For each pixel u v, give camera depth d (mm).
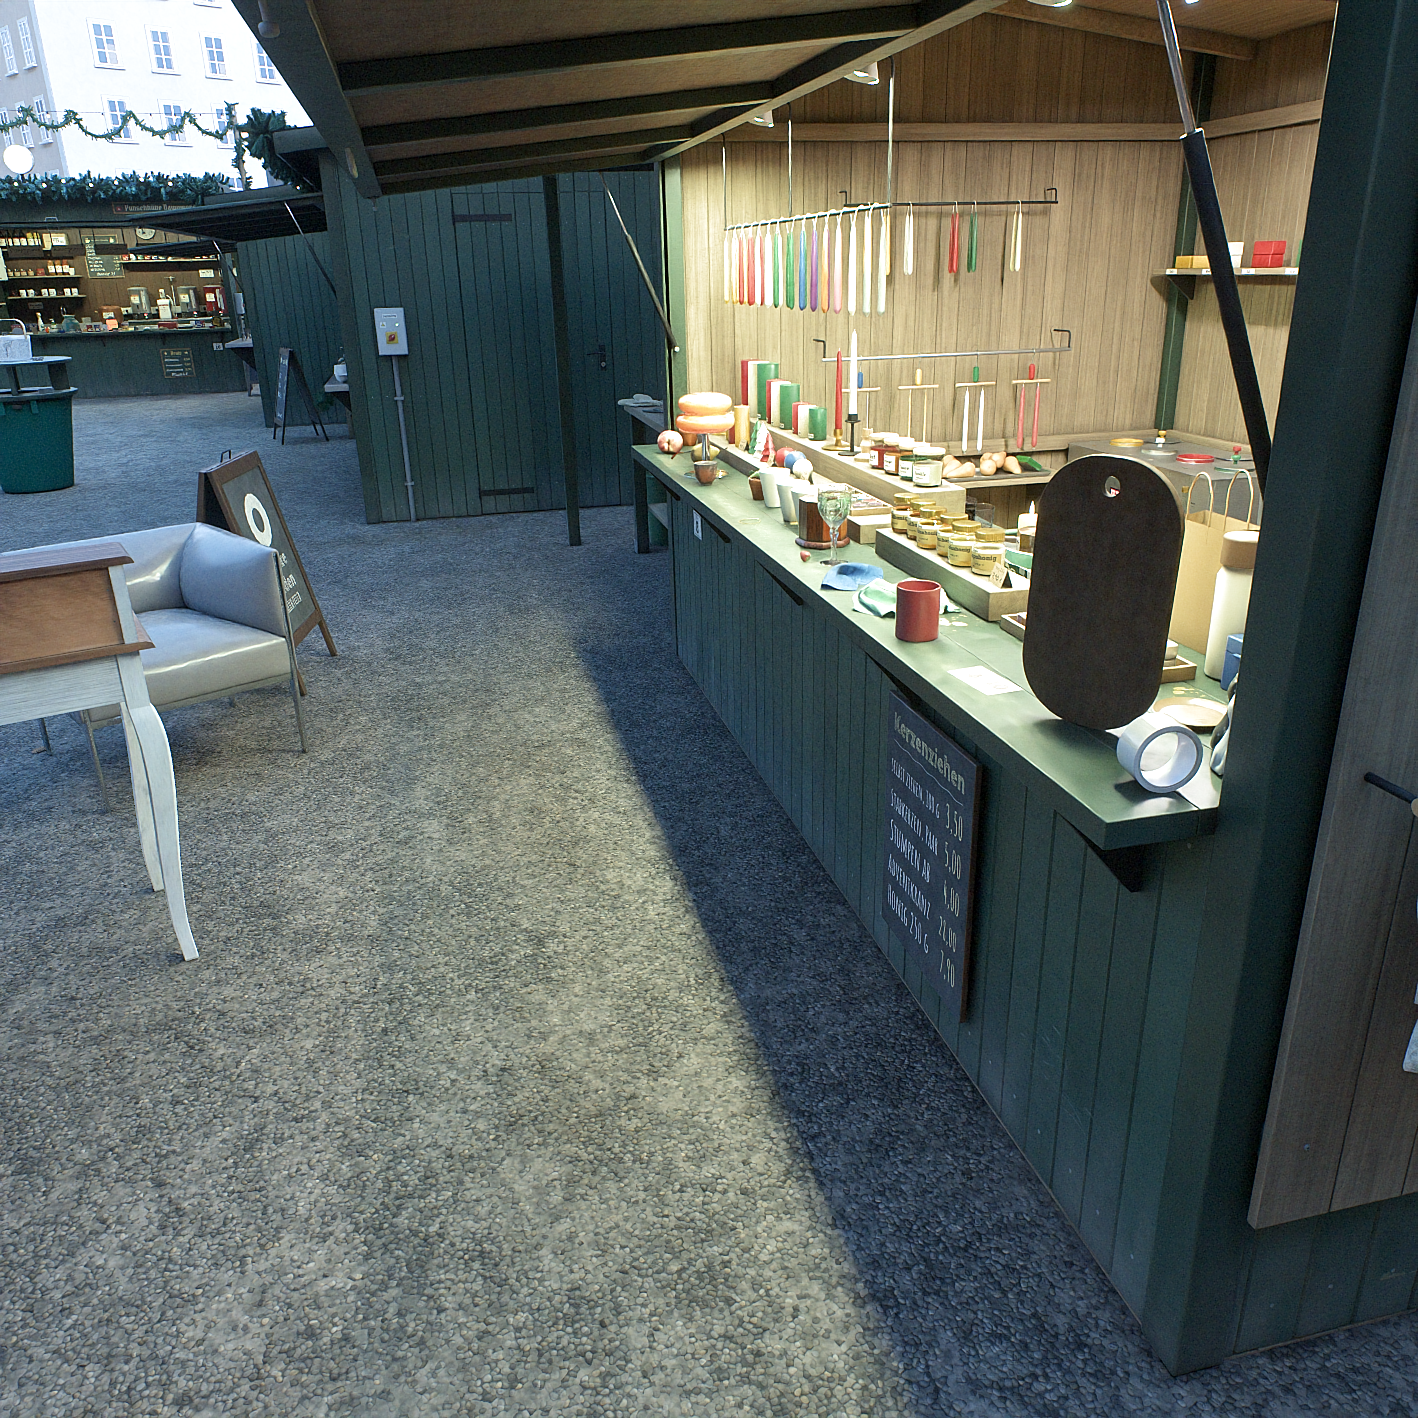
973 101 4460
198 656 3688
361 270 7146
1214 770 1546
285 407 11318
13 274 17598
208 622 3829
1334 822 1353
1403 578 1254
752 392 4281
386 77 1714
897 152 4460
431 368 7438
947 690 1871
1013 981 2085
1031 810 1947
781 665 3354
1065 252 4756
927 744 2281
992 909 2141
